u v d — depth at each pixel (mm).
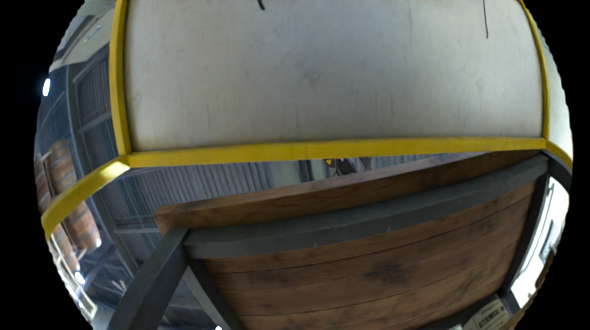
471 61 347
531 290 2223
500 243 538
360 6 327
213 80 365
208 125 389
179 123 387
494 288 625
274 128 391
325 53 353
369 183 464
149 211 5479
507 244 544
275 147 375
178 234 469
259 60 357
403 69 359
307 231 430
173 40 340
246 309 592
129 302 262
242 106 380
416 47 346
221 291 569
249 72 362
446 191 440
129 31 325
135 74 355
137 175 5129
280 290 561
